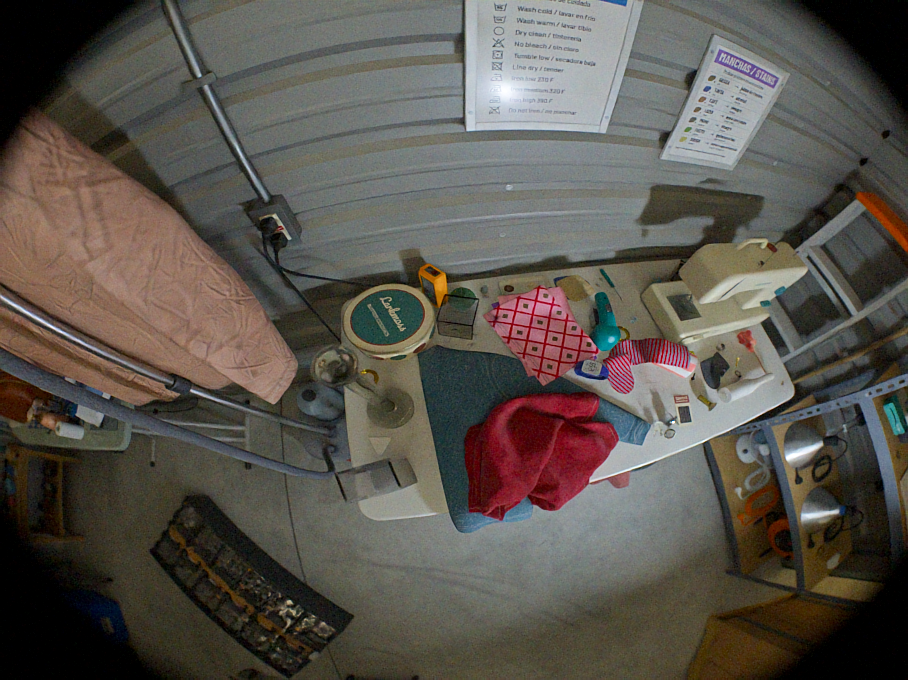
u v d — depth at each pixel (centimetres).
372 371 64.8
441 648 74.3
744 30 18.7
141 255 17.3
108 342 27.1
